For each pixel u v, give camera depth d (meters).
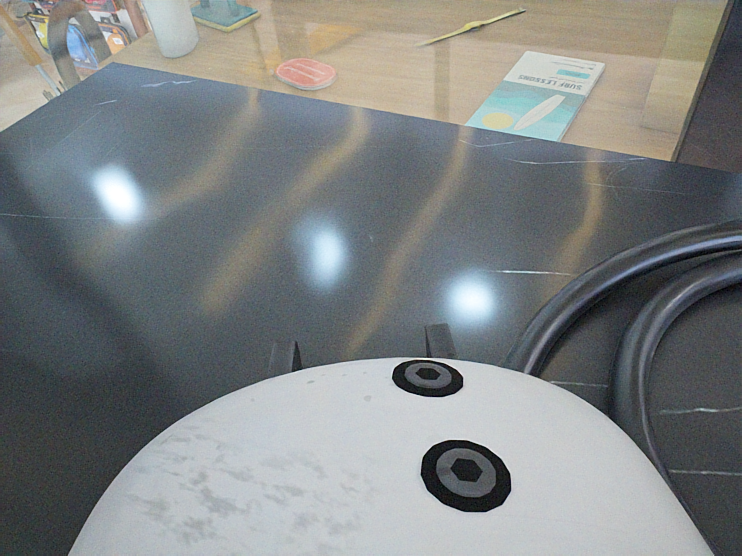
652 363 0.256
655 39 0.732
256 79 0.744
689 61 0.534
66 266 0.332
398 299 0.294
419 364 0.065
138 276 0.321
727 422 0.234
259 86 0.730
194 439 0.061
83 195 0.380
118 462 0.243
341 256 0.320
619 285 0.275
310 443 0.054
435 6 0.863
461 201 0.345
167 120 0.441
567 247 0.311
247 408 0.062
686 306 0.266
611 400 0.233
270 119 0.430
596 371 0.255
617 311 0.278
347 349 0.274
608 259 0.279
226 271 0.319
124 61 0.813
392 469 0.050
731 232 0.273
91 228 0.355
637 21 0.772
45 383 0.275
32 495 0.236
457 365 0.067
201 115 0.442
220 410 0.064
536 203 0.338
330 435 0.054
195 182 0.381
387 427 0.055
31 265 0.335
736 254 0.277
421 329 0.279
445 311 0.286
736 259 0.275
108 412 0.260
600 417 0.066
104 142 0.425
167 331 0.291
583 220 0.325
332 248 0.325
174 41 0.789
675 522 0.054
